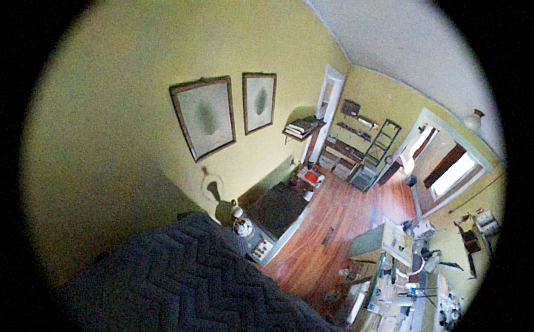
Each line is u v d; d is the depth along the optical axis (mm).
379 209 1987
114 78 112
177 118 325
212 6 142
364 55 805
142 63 146
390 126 1500
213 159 556
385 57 572
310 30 432
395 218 1776
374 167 2020
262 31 304
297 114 944
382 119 1564
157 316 63
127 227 305
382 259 694
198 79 298
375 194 2290
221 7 157
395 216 1811
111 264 77
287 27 345
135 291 72
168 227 216
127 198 282
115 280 64
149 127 264
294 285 1198
